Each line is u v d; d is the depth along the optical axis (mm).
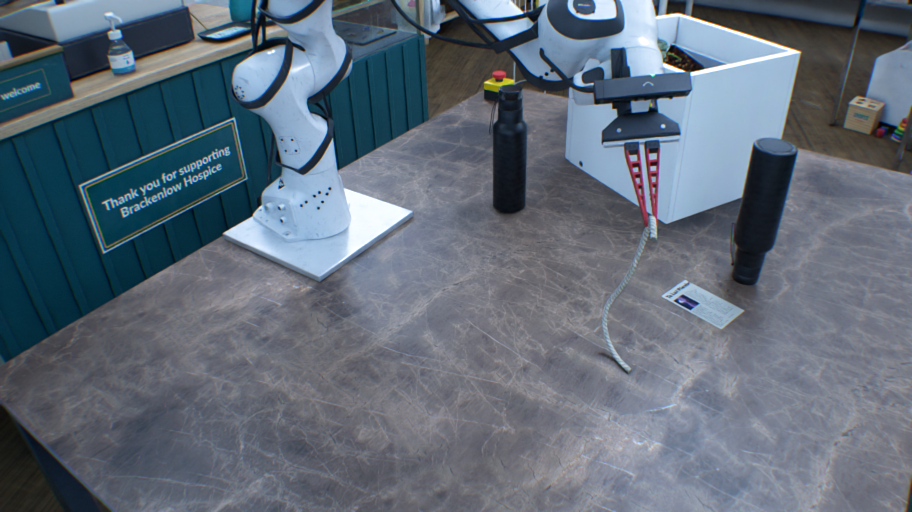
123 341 1131
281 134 1258
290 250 1336
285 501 854
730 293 1200
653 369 1043
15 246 1544
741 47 1476
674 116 1297
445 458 909
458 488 867
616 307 1177
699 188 1407
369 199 1505
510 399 999
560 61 954
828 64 4464
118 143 1704
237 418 979
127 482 880
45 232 1605
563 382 1026
